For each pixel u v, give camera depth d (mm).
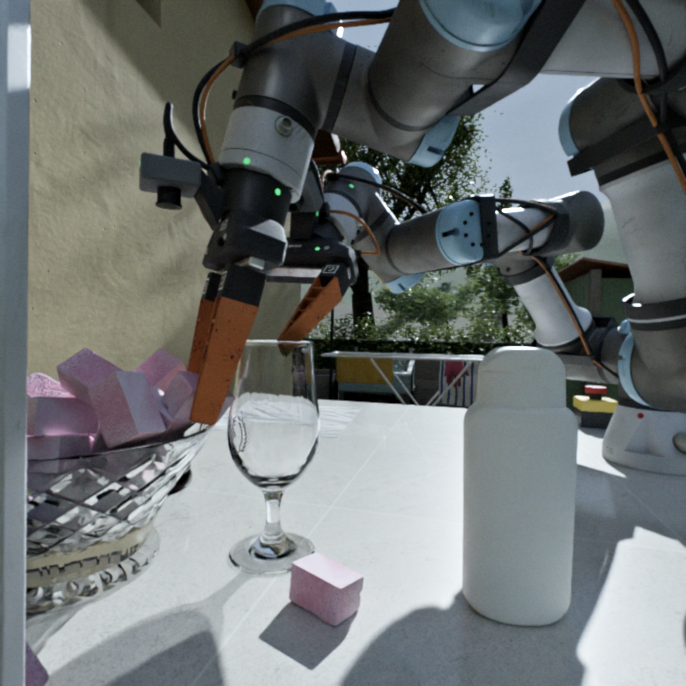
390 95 284
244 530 387
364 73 308
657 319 380
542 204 483
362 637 253
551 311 671
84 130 1069
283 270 427
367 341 6532
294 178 308
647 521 424
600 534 394
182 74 1456
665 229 366
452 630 261
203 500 454
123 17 1187
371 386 4536
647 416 600
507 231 484
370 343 6498
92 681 218
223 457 611
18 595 108
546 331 697
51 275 989
